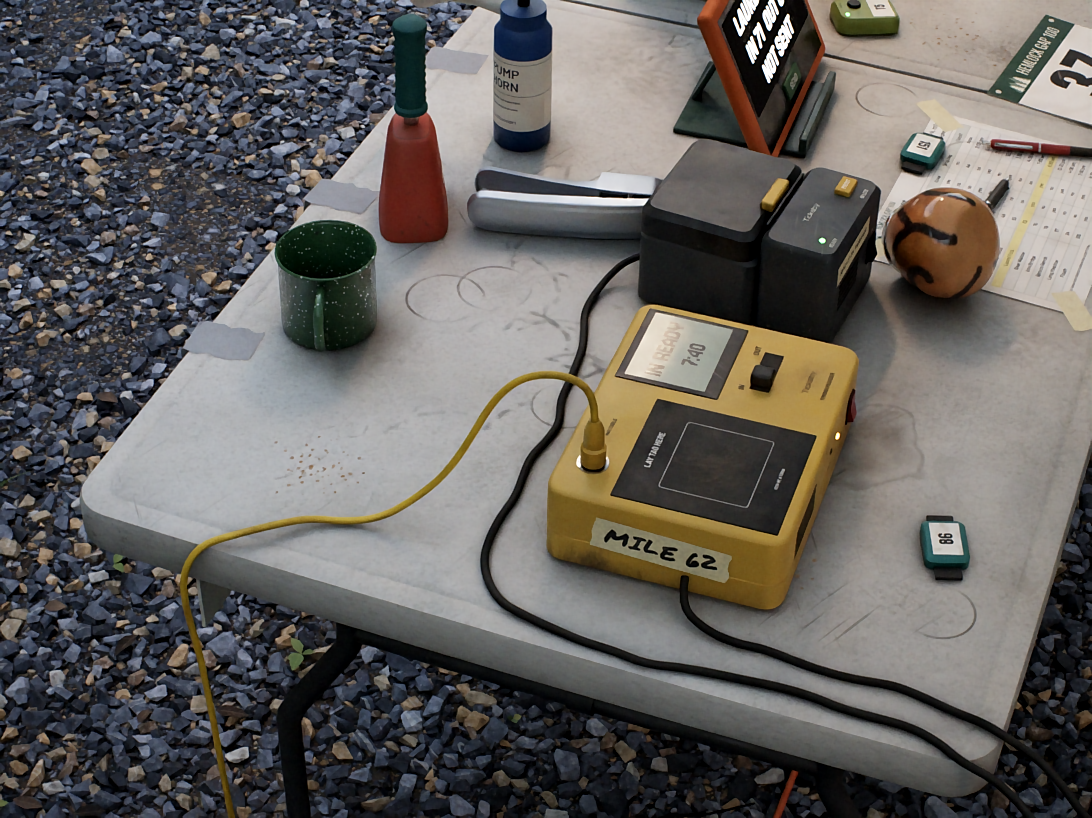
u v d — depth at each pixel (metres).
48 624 2.658
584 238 2.027
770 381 1.742
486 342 1.907
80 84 3.621
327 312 1.863
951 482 1.782
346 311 1.868
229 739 2.520
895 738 1.569
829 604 1.672
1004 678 1.615
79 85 3.620
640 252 1.925
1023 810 1.519
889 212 2.071
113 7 3.807
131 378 3.029
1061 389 1.877
